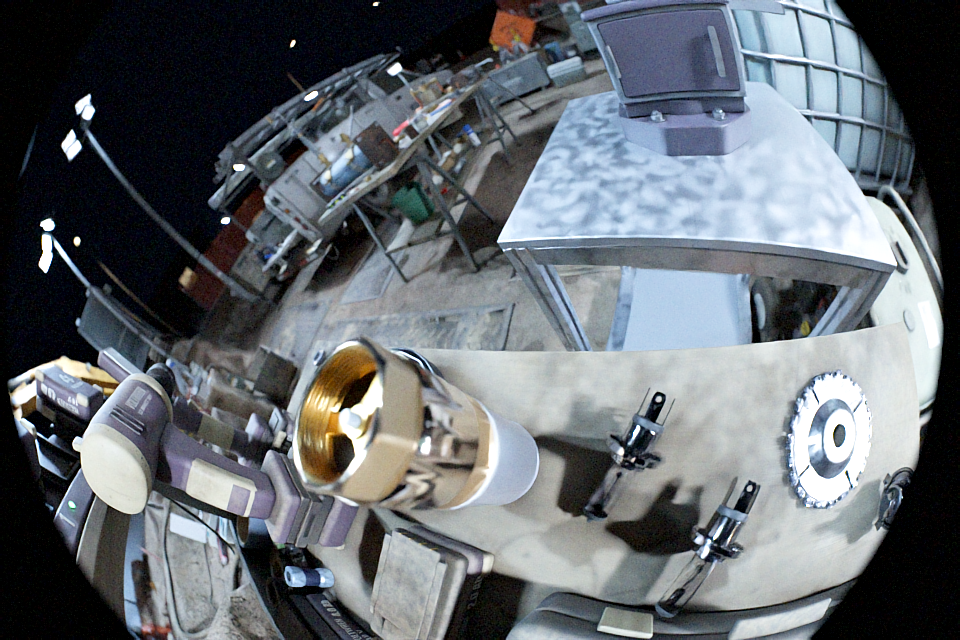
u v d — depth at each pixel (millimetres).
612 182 309
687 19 119
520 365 231
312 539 176
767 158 172
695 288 696
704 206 211
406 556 132
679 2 105
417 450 84
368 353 102
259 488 156
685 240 214
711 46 129
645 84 231
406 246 1814
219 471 132
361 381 134
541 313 1318
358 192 1332
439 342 1593
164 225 3071
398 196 1875
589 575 106
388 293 2292
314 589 174
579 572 110
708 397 130
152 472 68
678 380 149
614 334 896
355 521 217
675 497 109
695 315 658
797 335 425
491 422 136
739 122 182
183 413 224
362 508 224
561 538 132
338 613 134
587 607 81
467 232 2132
